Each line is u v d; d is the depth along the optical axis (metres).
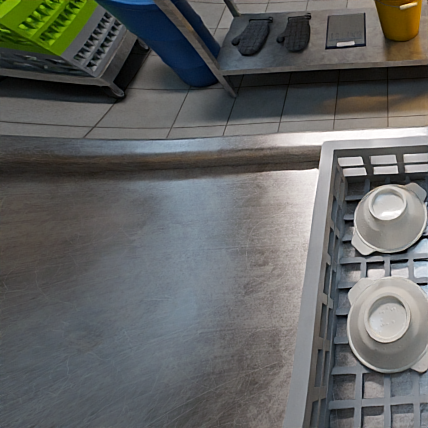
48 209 0.545
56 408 0.422
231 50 1.782
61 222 0.533
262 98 1.861
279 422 0.388
